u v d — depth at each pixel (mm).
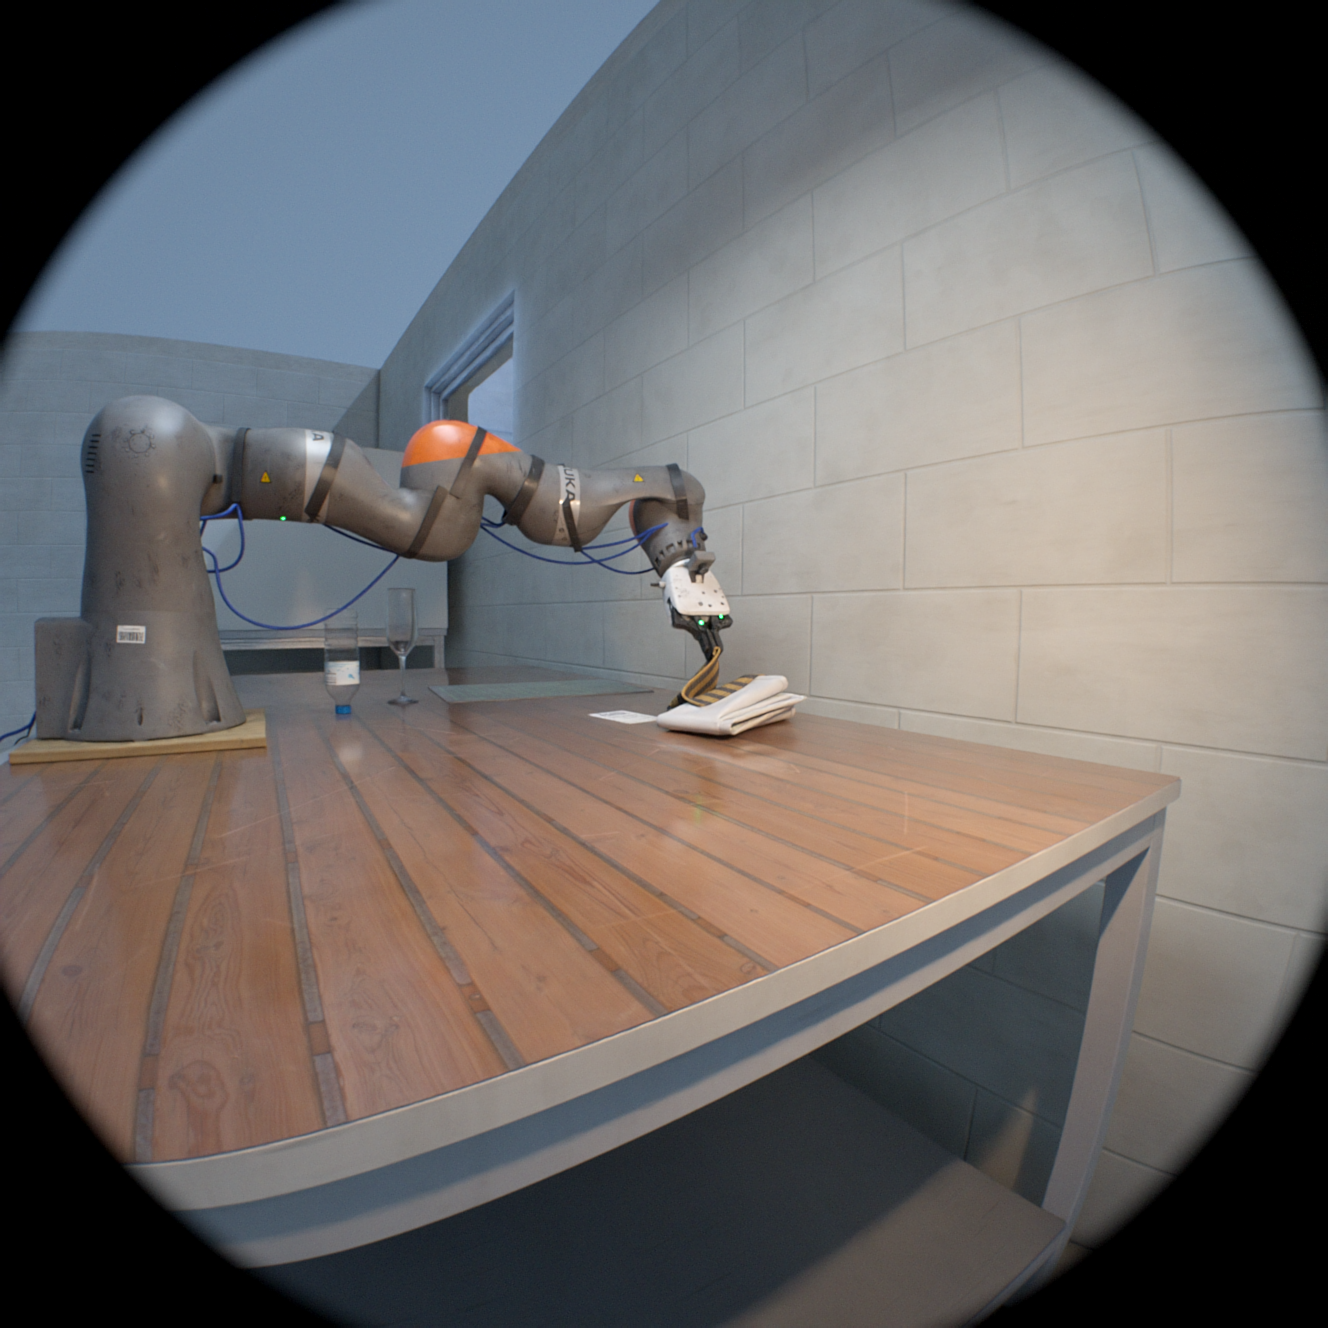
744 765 701
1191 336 693
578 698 1280
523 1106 221
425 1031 238
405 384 3786
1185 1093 704
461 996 263
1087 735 837
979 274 923
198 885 358
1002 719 940
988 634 954
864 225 1089
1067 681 858
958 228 942
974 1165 963
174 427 724
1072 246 802
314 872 389
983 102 873
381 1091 202
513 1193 744
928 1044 1047
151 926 302
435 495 956
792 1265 640
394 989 266
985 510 948
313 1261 602
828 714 1217
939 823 499
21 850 378
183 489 738
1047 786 604
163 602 744
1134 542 777
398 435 3941
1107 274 769
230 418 3877
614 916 342
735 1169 791
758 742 833
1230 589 686
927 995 1050
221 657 836
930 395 1012
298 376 4097
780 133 1235
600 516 1060
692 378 1517
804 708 1267
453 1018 247
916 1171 770
